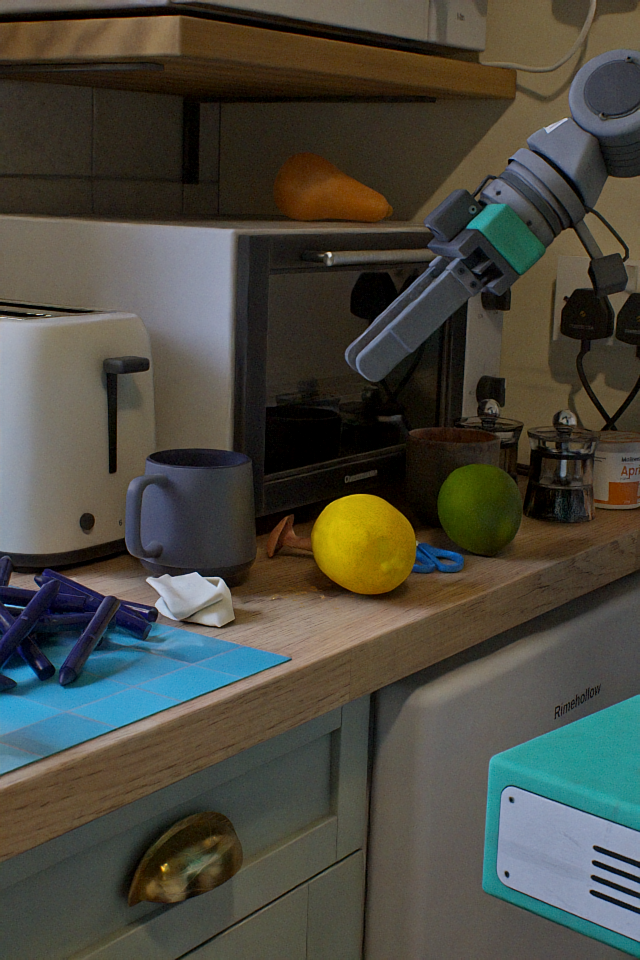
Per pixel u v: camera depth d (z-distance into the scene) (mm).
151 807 907
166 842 918
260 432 1243
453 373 1489
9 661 928
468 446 1307
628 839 741
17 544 1134
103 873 891
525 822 784
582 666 1287
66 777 781
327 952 1098
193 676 919
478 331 1522
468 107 1609
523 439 1627
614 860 748
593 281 1113
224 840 940
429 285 1086
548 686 1236
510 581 1169
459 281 1078
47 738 811
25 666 926
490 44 1583
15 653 932
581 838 760
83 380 1136
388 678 1035
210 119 1790
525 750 806
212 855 925
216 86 1523
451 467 1311
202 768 876
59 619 954
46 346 1113
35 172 1575
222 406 1231
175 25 1140
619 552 1332
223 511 1092
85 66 1249
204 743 874
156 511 1097
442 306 1080
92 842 867
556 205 1083
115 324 1169
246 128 1784
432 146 1641
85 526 1149
